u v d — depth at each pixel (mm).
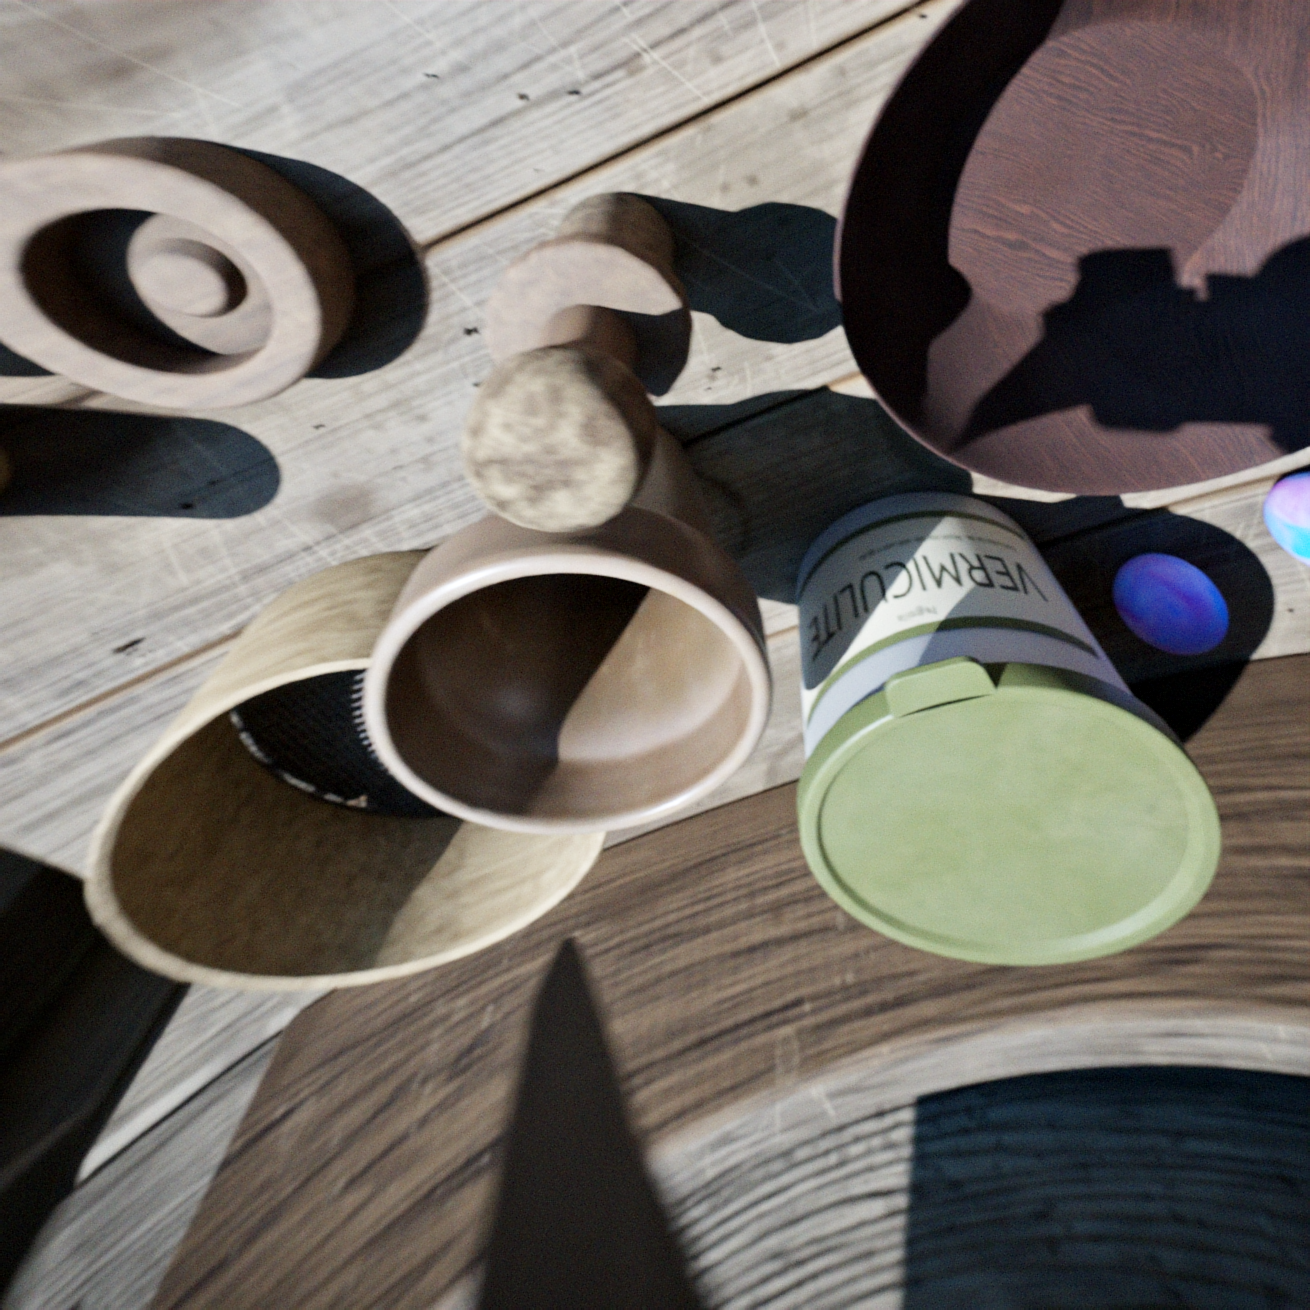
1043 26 227
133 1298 452
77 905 685
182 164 226
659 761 255
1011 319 276
